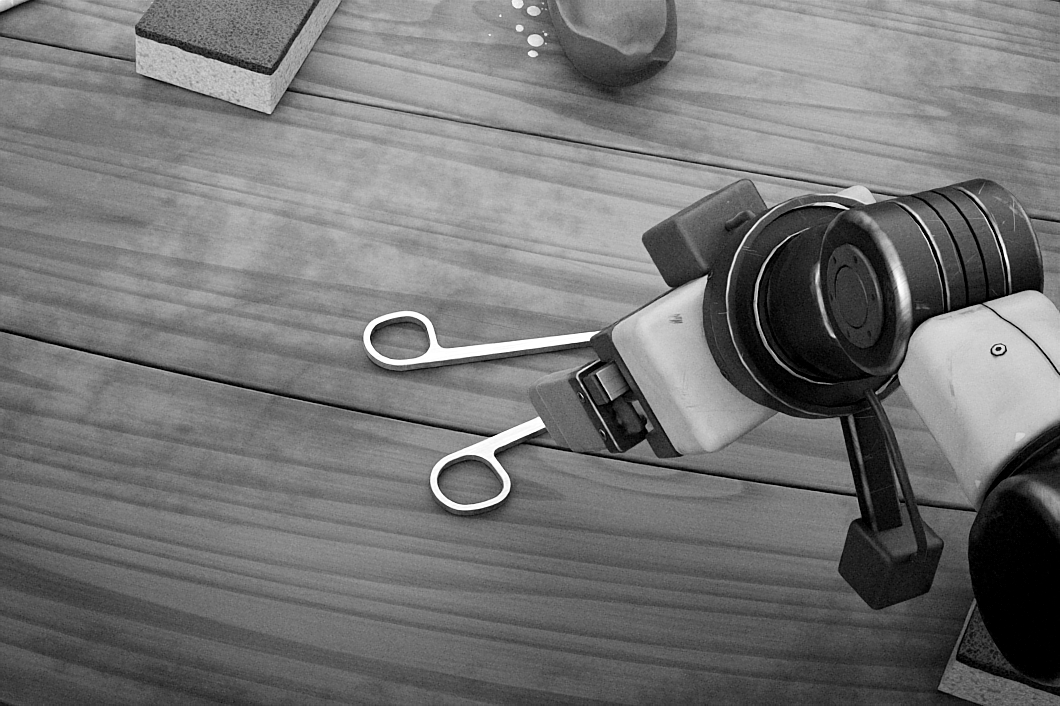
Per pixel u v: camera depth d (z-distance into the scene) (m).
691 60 0.859
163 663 0.569
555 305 0.725
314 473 0.645
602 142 0.807
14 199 0.741
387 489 0.642
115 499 0.624
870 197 0.565
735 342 0.508
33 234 0.726
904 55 0.877
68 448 0.640
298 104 0.808
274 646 0.581
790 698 0.581
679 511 0.646
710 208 0.557
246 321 0.701
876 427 0.518
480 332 0.710
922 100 0.851
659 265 0.579
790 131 0.824
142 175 0.761
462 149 0.795
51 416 0.651
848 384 0.519
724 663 0.592
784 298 0.496
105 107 0.793
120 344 0.684
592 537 0.633
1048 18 0.913
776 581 0.623
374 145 0.791
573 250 0.751
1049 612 0.371
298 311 0.709
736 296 0.517
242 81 0.791
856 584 0.521
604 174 0.790
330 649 0.583
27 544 0.601
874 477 0.517
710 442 0.527
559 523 0.637
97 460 0.637
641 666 0.589
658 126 0.819
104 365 0.674
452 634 0.593
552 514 0.640
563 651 0.592
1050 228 0.786
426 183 0.775
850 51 0.876
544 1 0.885
